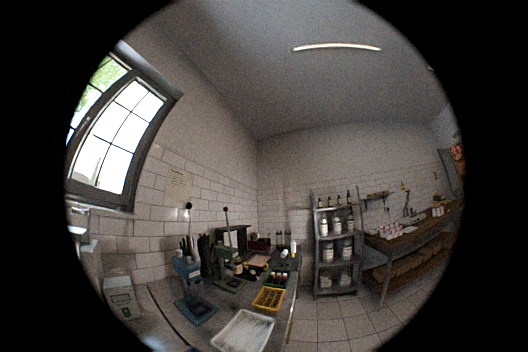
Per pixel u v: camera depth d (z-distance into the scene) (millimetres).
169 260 399
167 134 522
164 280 294
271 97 1274
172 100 575
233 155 1356
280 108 1475
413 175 781
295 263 714
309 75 886
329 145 1647
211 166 958
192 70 614
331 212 1374
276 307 271
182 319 117
